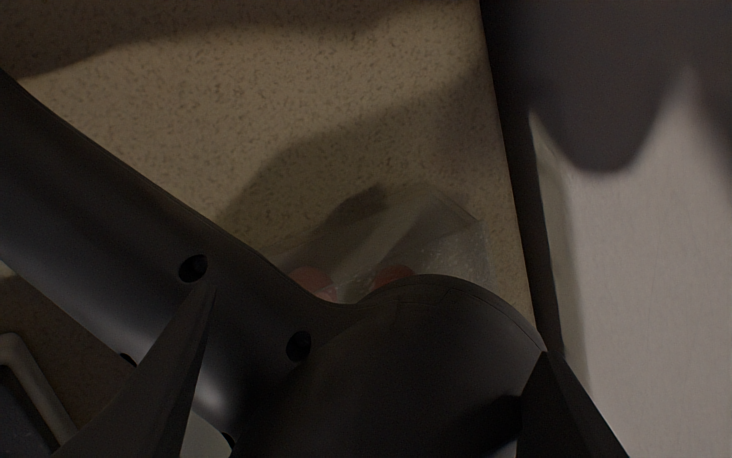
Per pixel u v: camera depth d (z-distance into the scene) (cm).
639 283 19.5
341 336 11.1
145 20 15.2
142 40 15.4
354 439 8.7
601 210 19.8
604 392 24.9
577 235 21.8
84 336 17.8
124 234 11.0
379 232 19.9
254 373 10.7
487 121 19.7
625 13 15.3
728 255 15.4
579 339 25.0
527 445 10.5
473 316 12.4
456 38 18.3
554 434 9.8
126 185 11.8
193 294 9.5
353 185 18.9
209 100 16.5
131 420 7.2
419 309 12.0
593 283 22.1
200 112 16.5
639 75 15.7
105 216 11.1
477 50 18.7
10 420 15.7
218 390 10.8
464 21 18.2
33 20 14.4
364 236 19.8
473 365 10.8
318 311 12.0
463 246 21.3
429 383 9.9
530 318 23.8
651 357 20.6
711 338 17.3
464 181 20.3
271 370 10.7
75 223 10.9
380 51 17.6
